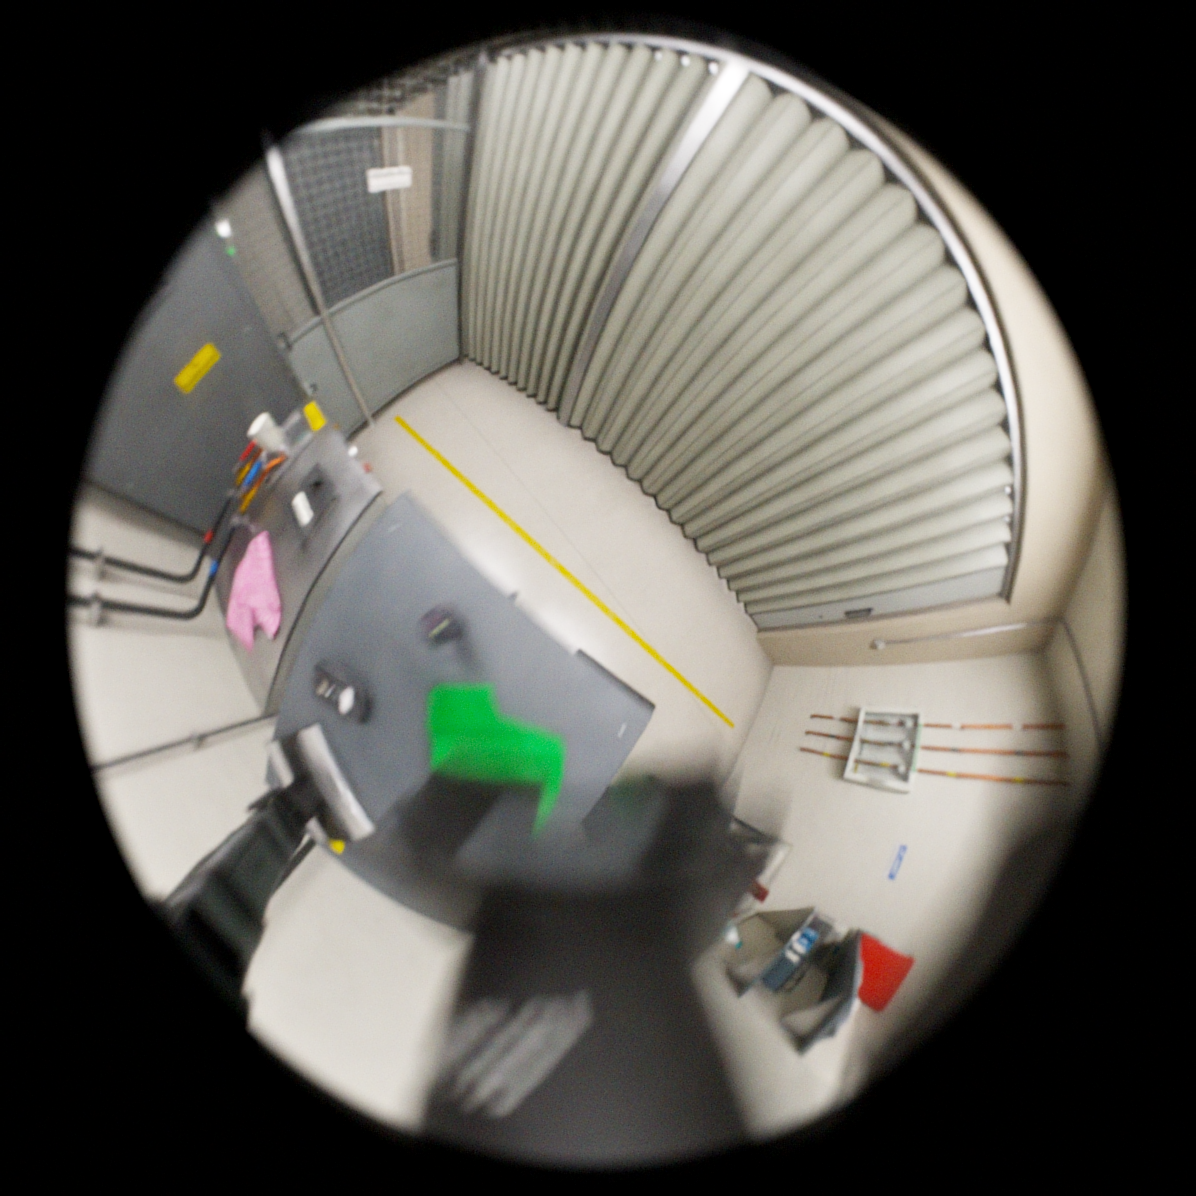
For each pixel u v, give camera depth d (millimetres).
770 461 866
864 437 407
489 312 824
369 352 516
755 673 1849
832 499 750
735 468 1042
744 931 354
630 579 1499
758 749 1559
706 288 388
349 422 755
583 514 1447
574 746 310
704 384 774
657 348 736
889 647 778
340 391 531
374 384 732
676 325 600
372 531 243
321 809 108
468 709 265
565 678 320
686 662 1572
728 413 822
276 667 169
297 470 208
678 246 264
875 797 452
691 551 1721
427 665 257
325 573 265
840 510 721
